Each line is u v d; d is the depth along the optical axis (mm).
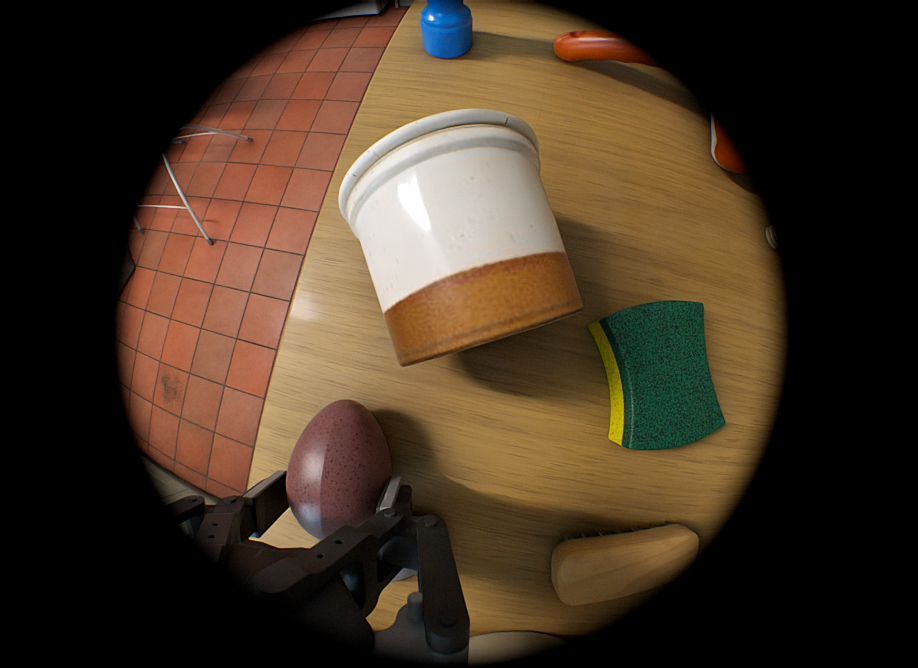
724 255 201
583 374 194
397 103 229
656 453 184
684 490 180
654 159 214
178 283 1190
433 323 111
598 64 230
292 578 71
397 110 228
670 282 200
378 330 204
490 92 228
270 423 198
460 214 106
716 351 192
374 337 203
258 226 1206
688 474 181
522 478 186
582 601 143
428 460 190
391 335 135
